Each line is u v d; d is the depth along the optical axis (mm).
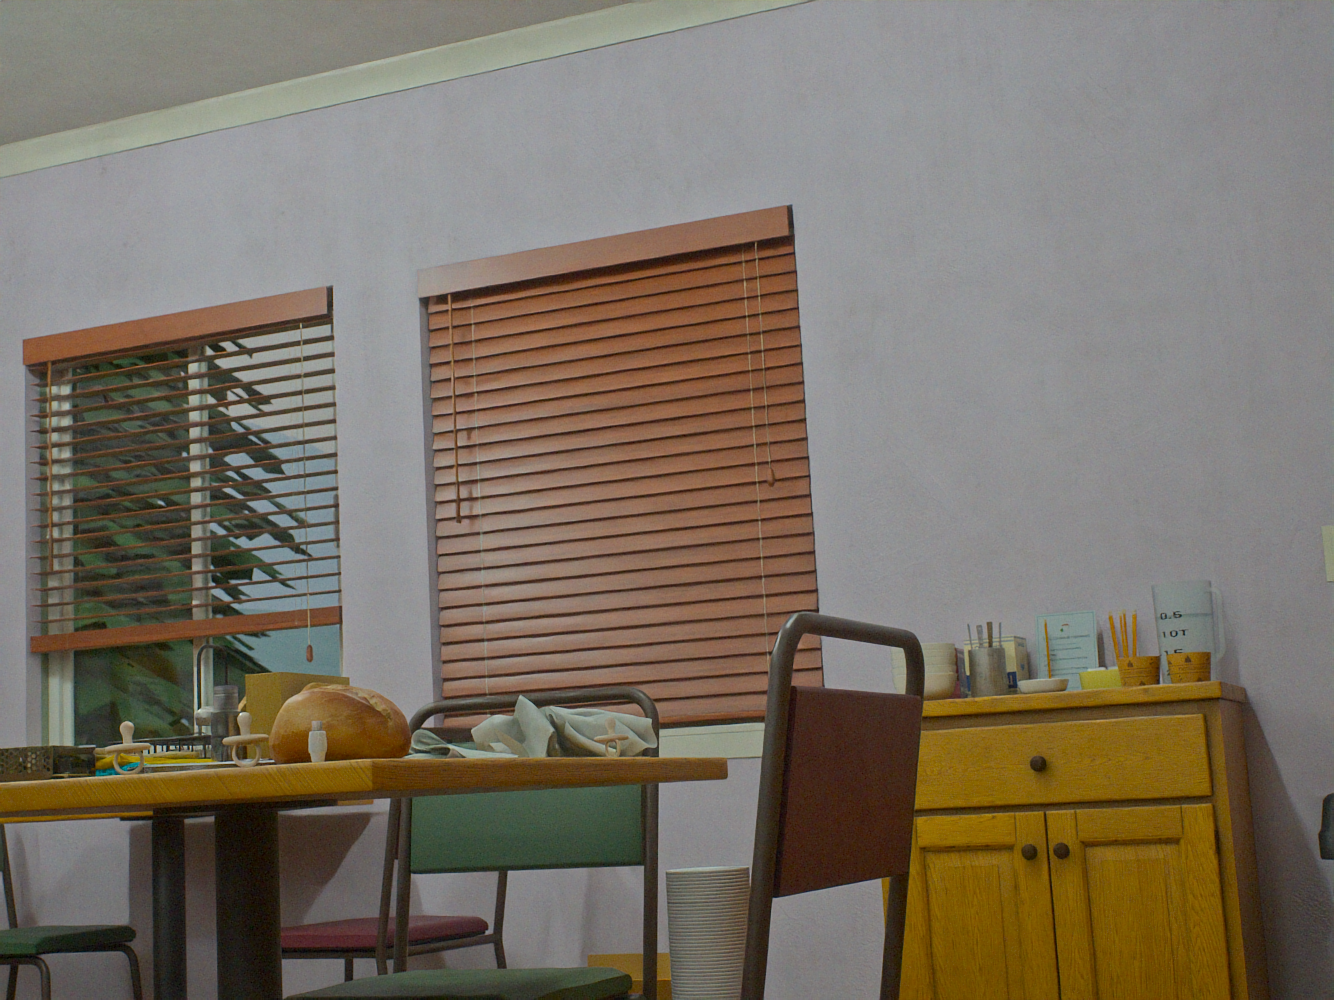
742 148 4545
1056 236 4221
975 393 4251
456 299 4837
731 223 4512
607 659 4552
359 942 4076
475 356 4790
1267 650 3943
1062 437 4162
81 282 5285
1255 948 3715
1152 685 3636
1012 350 4229
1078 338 4174
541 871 4528
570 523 4642
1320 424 3955
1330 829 3464
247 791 1801
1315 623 3912
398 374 4847
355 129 4987
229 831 2297
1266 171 4059
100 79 4945
